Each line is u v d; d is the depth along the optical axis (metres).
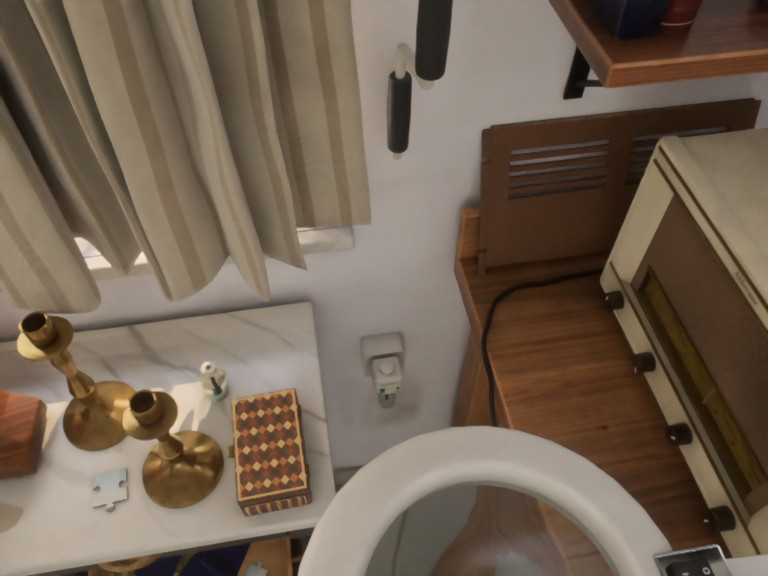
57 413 0.875
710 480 0.693
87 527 0.781
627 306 0.828
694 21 0.524
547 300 0.897
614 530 0.300
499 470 0.319
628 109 0.824
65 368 0.760
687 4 0.492
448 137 0.811
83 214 0.714
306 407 0.882
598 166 0.896
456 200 0.902
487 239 0.892
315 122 0.702
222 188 0.640
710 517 0.666
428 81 0.534
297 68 0.648
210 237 0.763
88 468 0.827
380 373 1.083
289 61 0.644
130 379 0.908
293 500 0.776
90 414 0.841
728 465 0.673
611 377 0.820
